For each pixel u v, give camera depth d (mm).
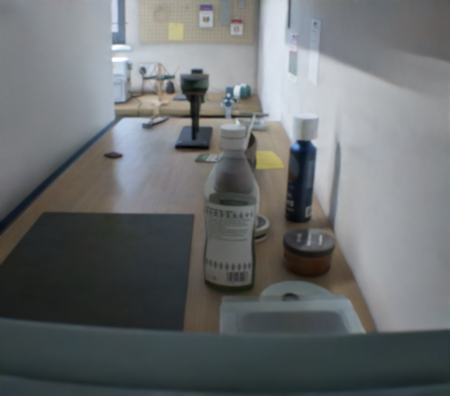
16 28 979
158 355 77
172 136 1442
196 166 1154
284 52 1607
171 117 3298
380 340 82
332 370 75
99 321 546
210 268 615
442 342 80
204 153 1266
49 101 1224
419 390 69
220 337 83
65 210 875
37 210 870
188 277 659
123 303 586
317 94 993
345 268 690
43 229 784
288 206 844
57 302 579
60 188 988
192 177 1075
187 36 3066
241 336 83
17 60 1002
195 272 673
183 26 3040
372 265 587
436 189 402
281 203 935
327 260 663
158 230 797
